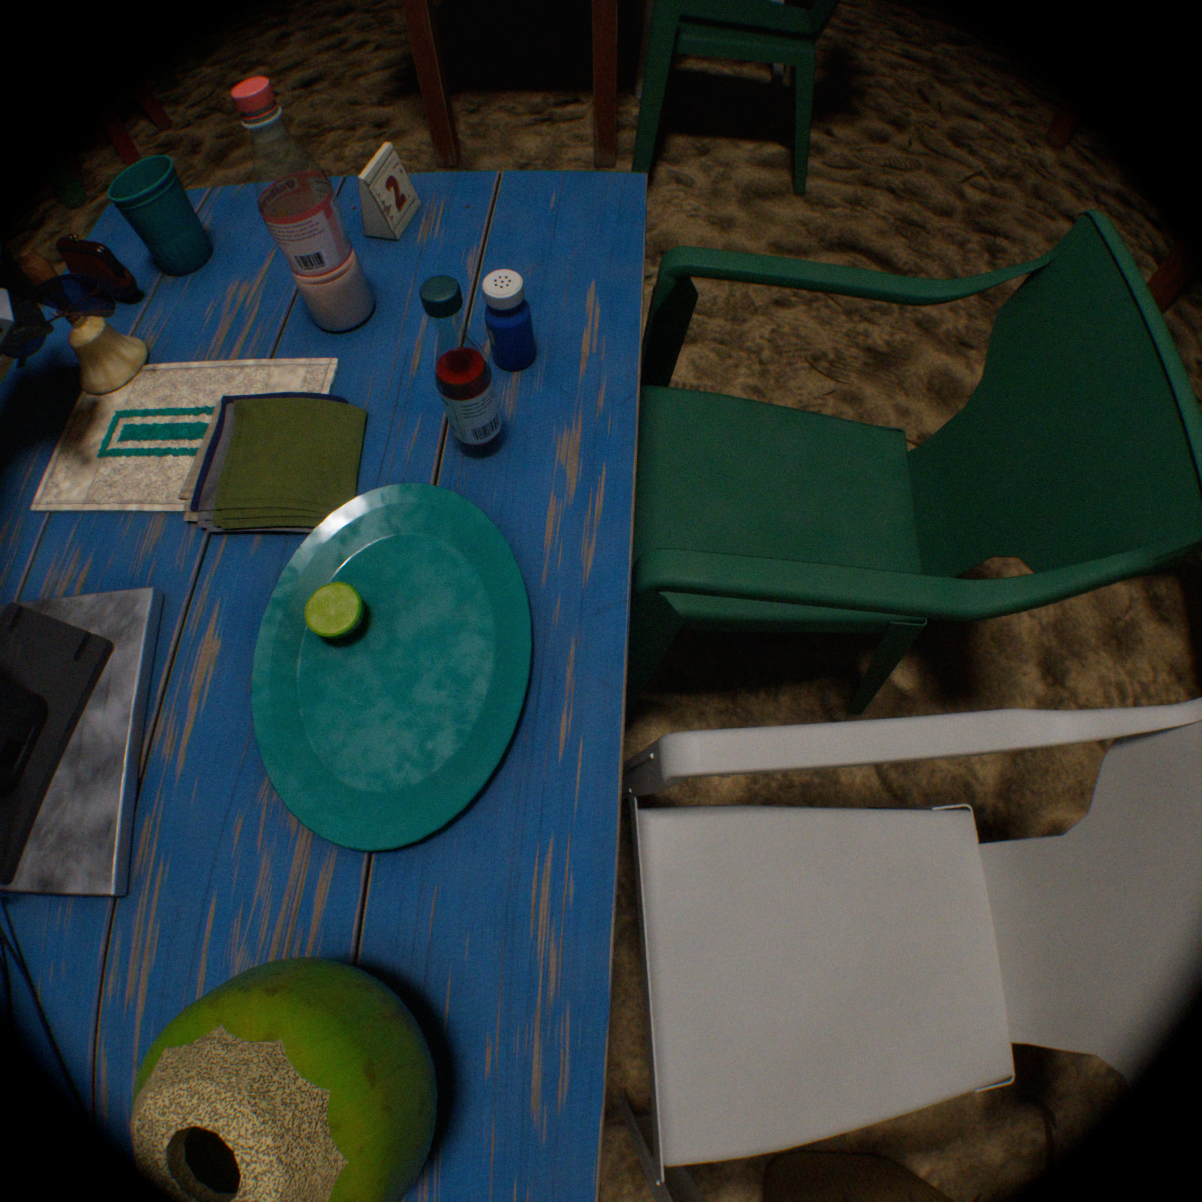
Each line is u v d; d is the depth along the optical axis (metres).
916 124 1.972
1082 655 1.265
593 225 0.667
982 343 1.579
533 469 0.550
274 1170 0.219
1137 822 0.551
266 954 0.412
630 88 2.036
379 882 0.429
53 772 0.437
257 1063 0.247
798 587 0.627
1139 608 1.302
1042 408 0.705
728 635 1.289
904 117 1.992
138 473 0.553
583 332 0.608
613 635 0.493
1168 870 0.513
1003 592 0.620
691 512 0.910
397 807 0.439
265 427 0.547
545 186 0.694
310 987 0.301
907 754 0.567
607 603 0.503
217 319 0.629
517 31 2.228
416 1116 0.291
